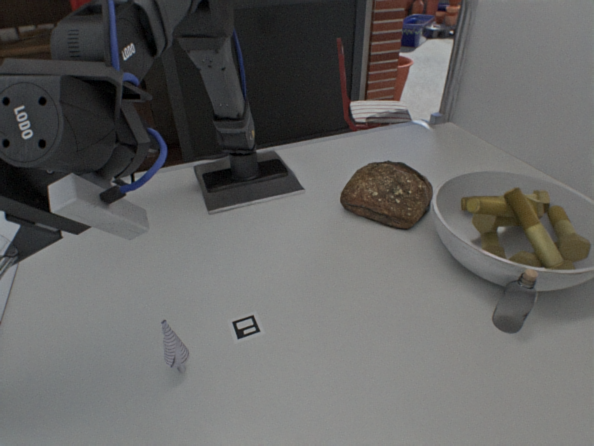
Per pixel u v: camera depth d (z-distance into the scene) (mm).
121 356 494
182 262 639
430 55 5031
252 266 628
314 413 428
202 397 447
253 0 2029
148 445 403
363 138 1020
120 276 615
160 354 496
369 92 2665
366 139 1014
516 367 466
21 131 246
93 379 468
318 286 588
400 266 619
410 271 609
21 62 264
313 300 565
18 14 2146
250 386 457
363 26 2352
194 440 407
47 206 336
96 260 648
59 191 279
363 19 2326
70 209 281
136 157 333
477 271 558
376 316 538
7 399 447
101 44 298
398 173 691
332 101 2587
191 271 621
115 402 443
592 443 390
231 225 720
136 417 428
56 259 653
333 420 421
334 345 501
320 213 744
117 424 422
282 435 410
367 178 702
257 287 589
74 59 305
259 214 747
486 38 911
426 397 440
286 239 682
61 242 691
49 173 321
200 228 715
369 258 636
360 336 511
